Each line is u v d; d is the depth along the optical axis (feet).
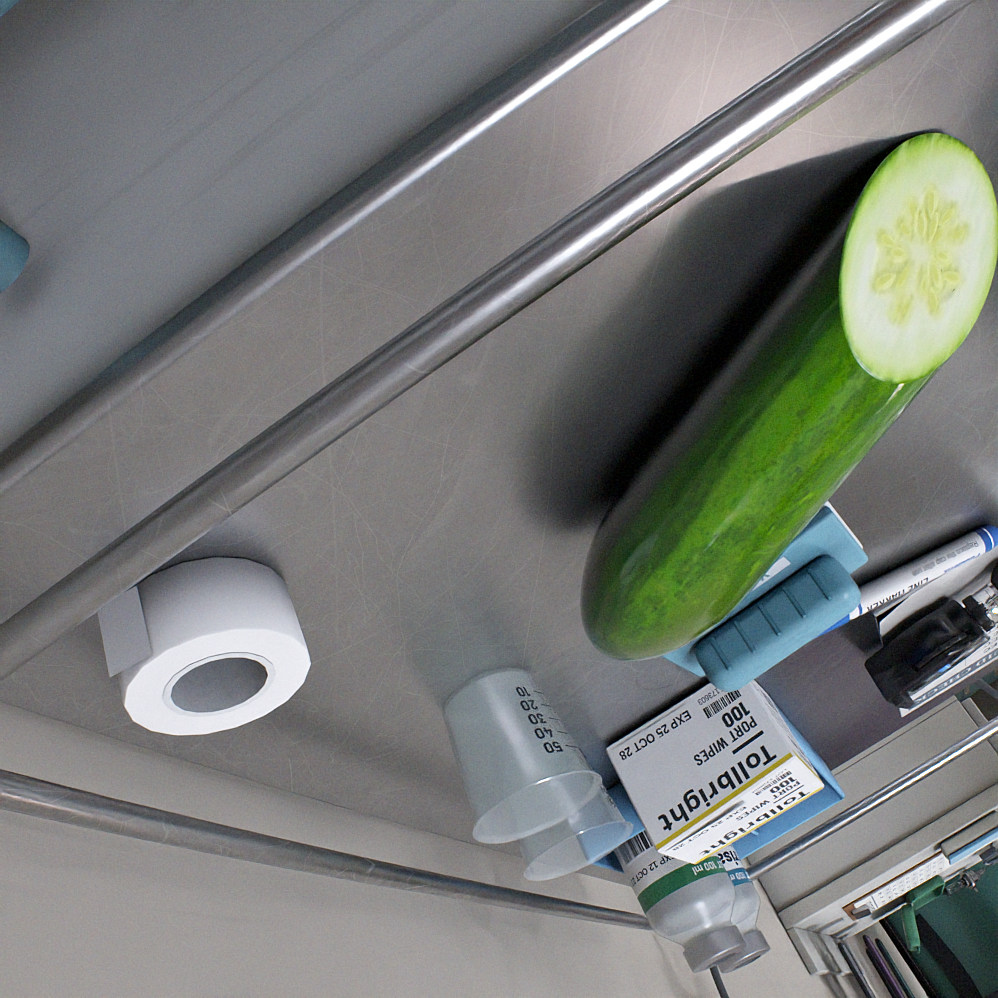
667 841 1.468
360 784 1.344
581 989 2.012
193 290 0.772
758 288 0.898
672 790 1.499
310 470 0.845
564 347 0.856
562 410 0.918
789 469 0.860
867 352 0.804
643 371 0.922
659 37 0.661
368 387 0.622
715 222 0.814
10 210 0.983
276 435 0.634
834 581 1.240
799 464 0.856
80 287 0.851
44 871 0.974
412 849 1.742
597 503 1.056
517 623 1.180
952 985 6.498
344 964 1.340
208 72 0.922
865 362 0.804
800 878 4.646
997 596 1.644
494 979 1.703
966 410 1.234
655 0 0.642
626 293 0.836
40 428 0.727
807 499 0.884
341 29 0.849
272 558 0.912
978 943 6.636
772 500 0.878
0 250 0.836
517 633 1.198
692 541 0.915
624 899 2.656
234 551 0.884
